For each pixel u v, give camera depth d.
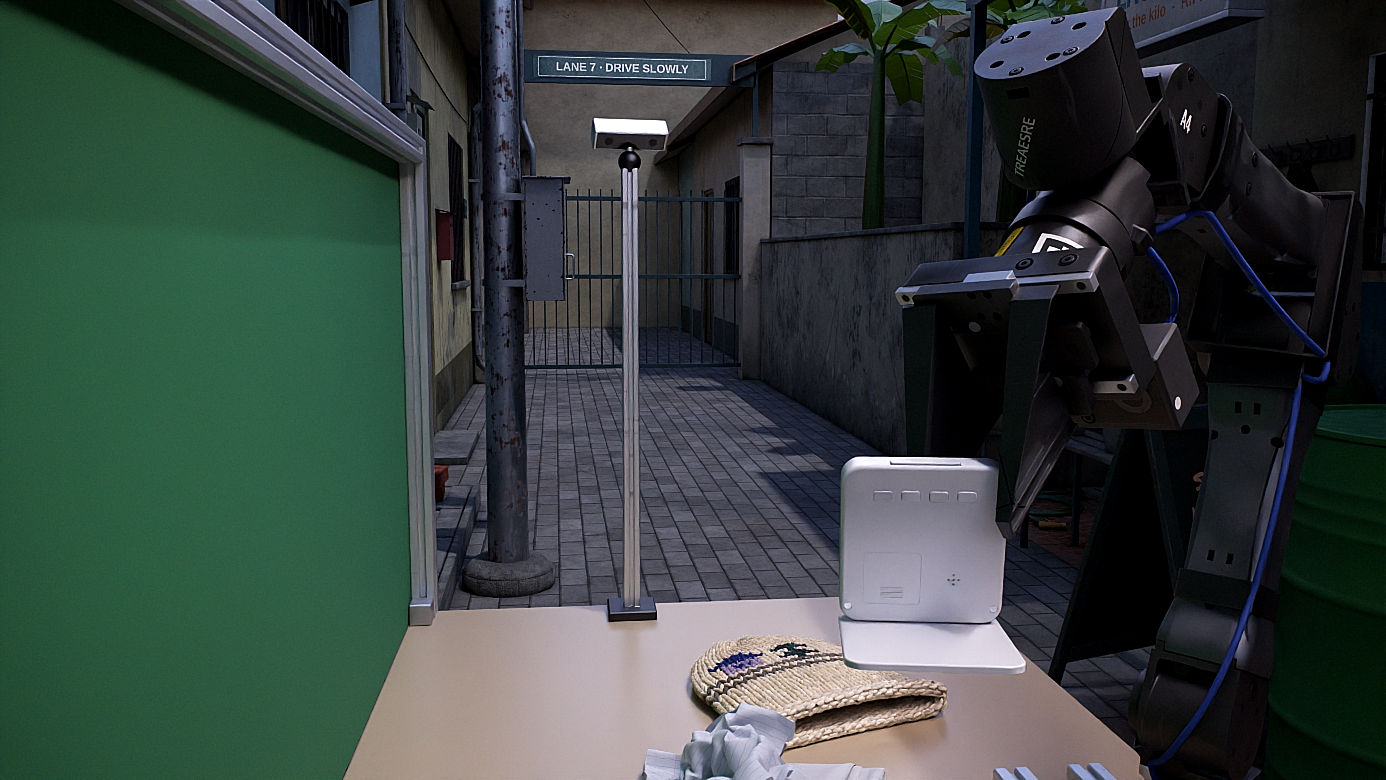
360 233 1.074
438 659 1.244
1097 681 3.160
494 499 3.989
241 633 0.670
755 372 10.975
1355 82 5.010
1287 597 2.164
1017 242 0.521
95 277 0.469
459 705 1.117
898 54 9.935
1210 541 0.732
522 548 4.031
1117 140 0.511
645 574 4.219
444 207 8.065
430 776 0.964
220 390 0.636
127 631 0.498
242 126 0.685
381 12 5.213
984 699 1.135
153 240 0.535
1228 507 0.730
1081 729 1.063
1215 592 0.717
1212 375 0.754
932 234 5.922
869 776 0.901
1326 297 0.717
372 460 1.124
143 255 0.522
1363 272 4.976
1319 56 5.243
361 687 1.051
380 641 1.159
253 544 0.698
